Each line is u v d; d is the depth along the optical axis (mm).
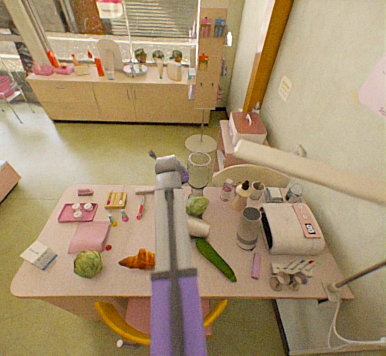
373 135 633
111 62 2369
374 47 643
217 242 815
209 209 927
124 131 2626
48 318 1219
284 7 1154
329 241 811
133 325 844
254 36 1793
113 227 847
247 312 1267
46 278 702
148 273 723
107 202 900
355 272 689
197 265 748
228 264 730
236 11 2223
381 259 603
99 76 2365
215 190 1009
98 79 2305
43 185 1943
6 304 1265
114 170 2118
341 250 749
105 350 1124
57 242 793
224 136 1478
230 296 682
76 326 1194
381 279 603
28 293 670
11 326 1192
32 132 2546
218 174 1035
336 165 782
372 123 638
